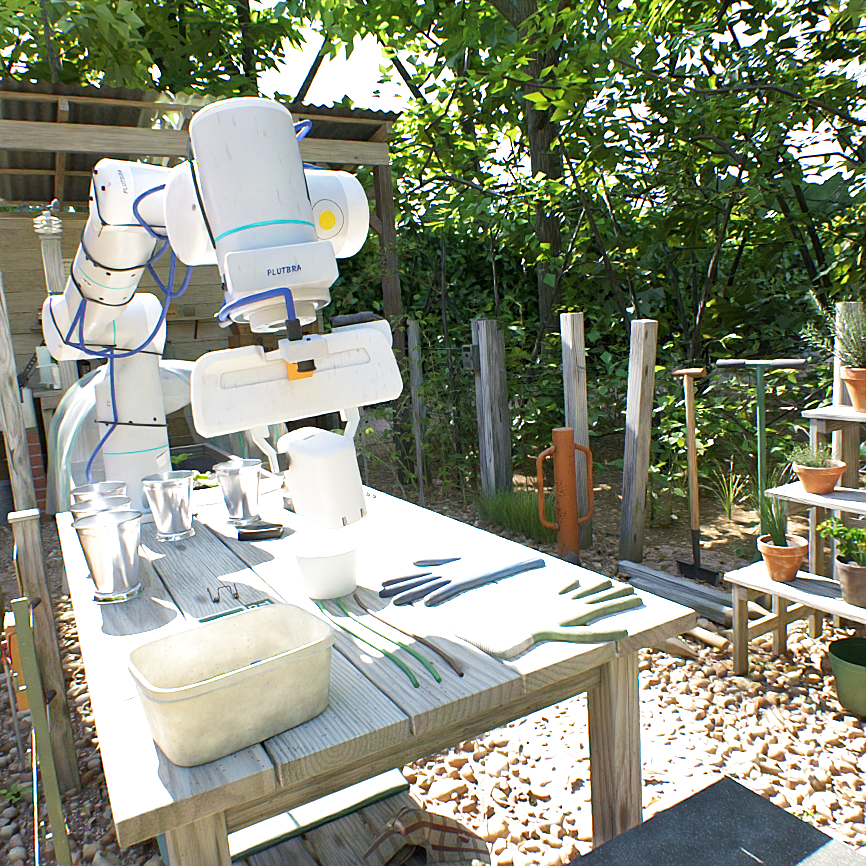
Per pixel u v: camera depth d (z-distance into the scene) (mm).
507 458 4155
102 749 598
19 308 5015
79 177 4837
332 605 884
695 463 2790
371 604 878
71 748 1784
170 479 1285
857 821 1491
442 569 952
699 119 3899
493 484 3990
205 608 905
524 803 1646
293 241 651
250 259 619
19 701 1692
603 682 816
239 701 572
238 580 1003
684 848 653
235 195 639
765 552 2003
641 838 671
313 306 690
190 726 553
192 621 859
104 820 1671
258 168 640
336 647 770
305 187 679
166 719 551
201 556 1129
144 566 1097
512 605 816
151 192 881
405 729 615
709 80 5665
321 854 1189
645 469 3045
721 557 3136
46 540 4266
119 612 910
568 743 1841
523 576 936
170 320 5353
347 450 660
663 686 2086
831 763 1669
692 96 3824
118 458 1373
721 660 2189
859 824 1466
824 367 3614
